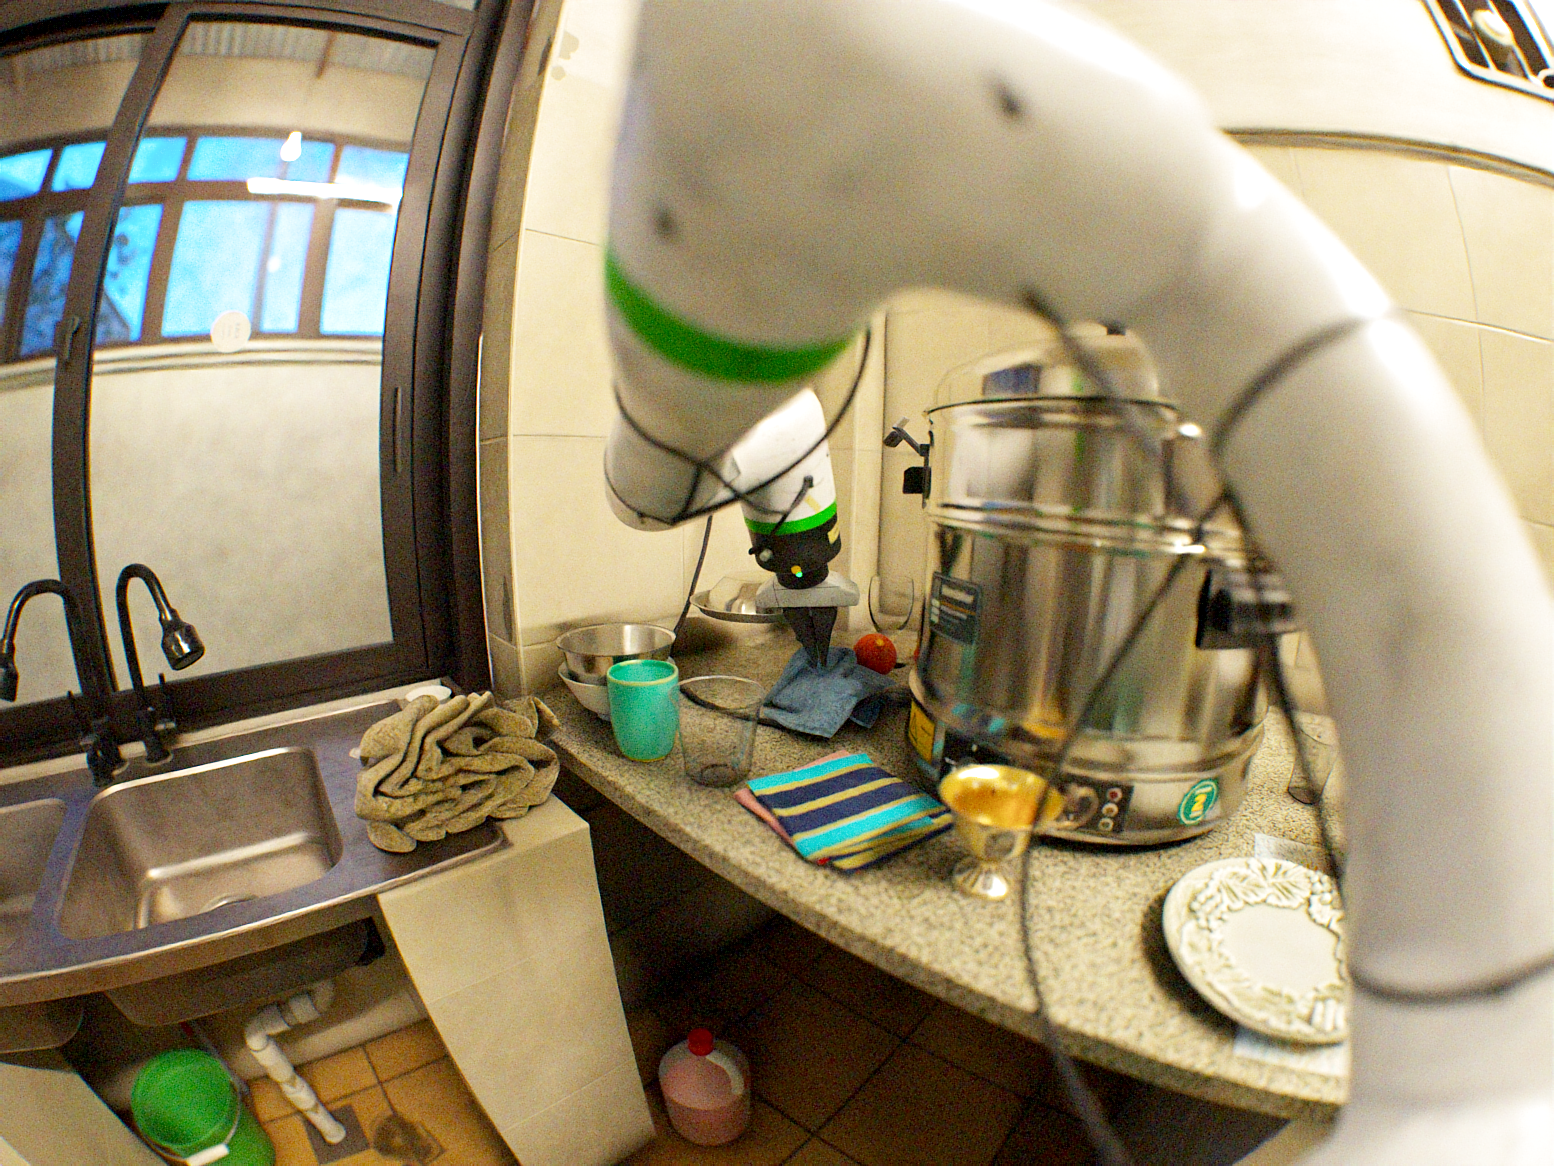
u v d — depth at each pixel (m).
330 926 0.365
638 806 0.540
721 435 0.301
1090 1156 0.615
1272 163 0.571
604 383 0.802
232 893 0.476
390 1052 0.763
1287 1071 0.182
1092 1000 0.284
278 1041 0.618
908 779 0.592
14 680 0.266
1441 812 0.084
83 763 0.415
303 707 0.718
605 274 0.205
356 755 0.633
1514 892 0.054
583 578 0.833
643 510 0.475
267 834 0.582
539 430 0.739
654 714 0.595
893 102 0.101
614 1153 0.643
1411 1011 0.071
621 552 0.878
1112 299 0.164
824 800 0.536
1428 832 0.087
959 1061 0.891
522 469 0.731
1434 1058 0.055
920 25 0.088
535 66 0.625
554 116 0.626
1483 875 0.065
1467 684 0.084
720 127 0.110
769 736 0.693
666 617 0.966
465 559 0.807
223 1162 0.299
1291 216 0.129
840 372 1.105
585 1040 0.587
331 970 0.403
